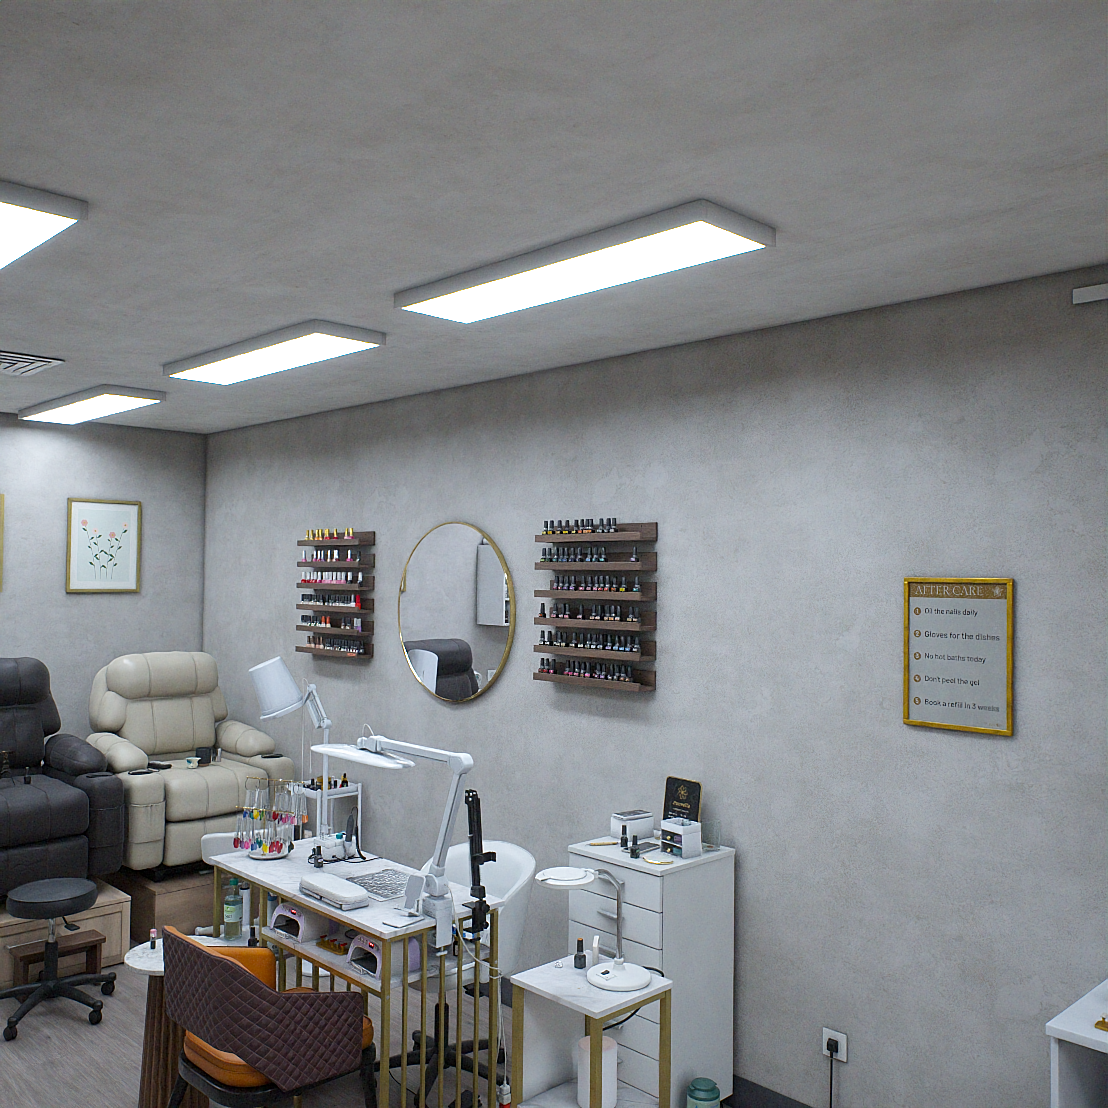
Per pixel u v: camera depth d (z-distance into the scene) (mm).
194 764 5440
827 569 3447
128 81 1863
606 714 4133
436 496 4941
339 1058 3080
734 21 1638
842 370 3426
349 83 1861
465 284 3009
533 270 2840
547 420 4415
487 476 4682
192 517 6568
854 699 3366
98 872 4913
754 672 3642
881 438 3321
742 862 3658
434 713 4911
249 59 1778
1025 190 2332
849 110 1944
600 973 2686
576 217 2542
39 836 4698
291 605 5851
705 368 3827
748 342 3694
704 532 3811
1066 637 2908
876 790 3304
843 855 3380
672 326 3636
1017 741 2996
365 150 2155
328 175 2293
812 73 1804
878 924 3288
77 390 5075
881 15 1616
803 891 3482
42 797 4739
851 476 3393
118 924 4918
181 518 6518
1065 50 1715
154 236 2725
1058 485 2933
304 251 2837
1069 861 2888
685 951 3455
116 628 6234
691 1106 3364
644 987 2662
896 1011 3238
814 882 3453
